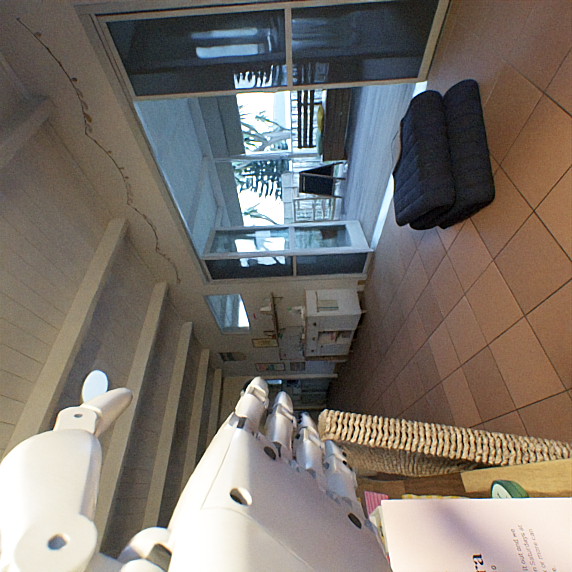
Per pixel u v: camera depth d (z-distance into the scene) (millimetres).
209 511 73
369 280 4015
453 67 1832
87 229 2813
